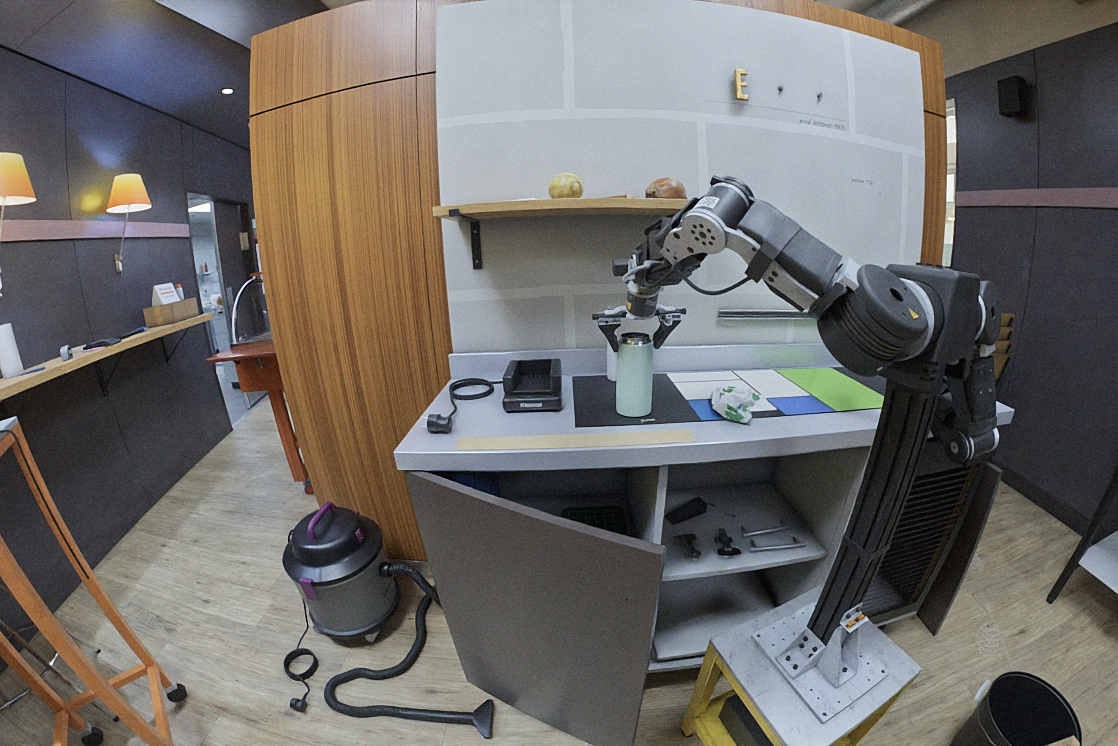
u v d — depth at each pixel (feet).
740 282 1.452
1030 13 3.133
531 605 2.200
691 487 4.017
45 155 3.085
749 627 2.423
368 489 4.537
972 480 2.621
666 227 1.595
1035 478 4.671
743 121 2.986
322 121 3.233
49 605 2.787
